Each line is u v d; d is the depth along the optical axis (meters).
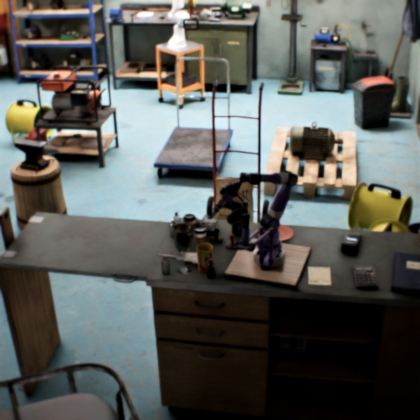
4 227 3.643
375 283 3.227
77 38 8.847
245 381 3.556
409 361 3.320
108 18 8.101
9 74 9.455
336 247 3.546
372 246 3.545
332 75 8.346
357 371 3.519
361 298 3.170
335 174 6.122
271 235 3.138
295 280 3.266
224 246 3.578
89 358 4.253
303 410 3.695
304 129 6.372
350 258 3.452
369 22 8.350
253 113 7.850
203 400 3.673
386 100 7.305
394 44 8.422
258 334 3.393
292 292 3.219
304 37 8.591
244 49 8.137
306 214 5.798
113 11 8.091
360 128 7.422
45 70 9.067
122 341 4.398
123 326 4.534
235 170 6.559
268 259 3.211
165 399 3.720
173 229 3.556
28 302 3.860
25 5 8.975
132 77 8.563
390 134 7.276
